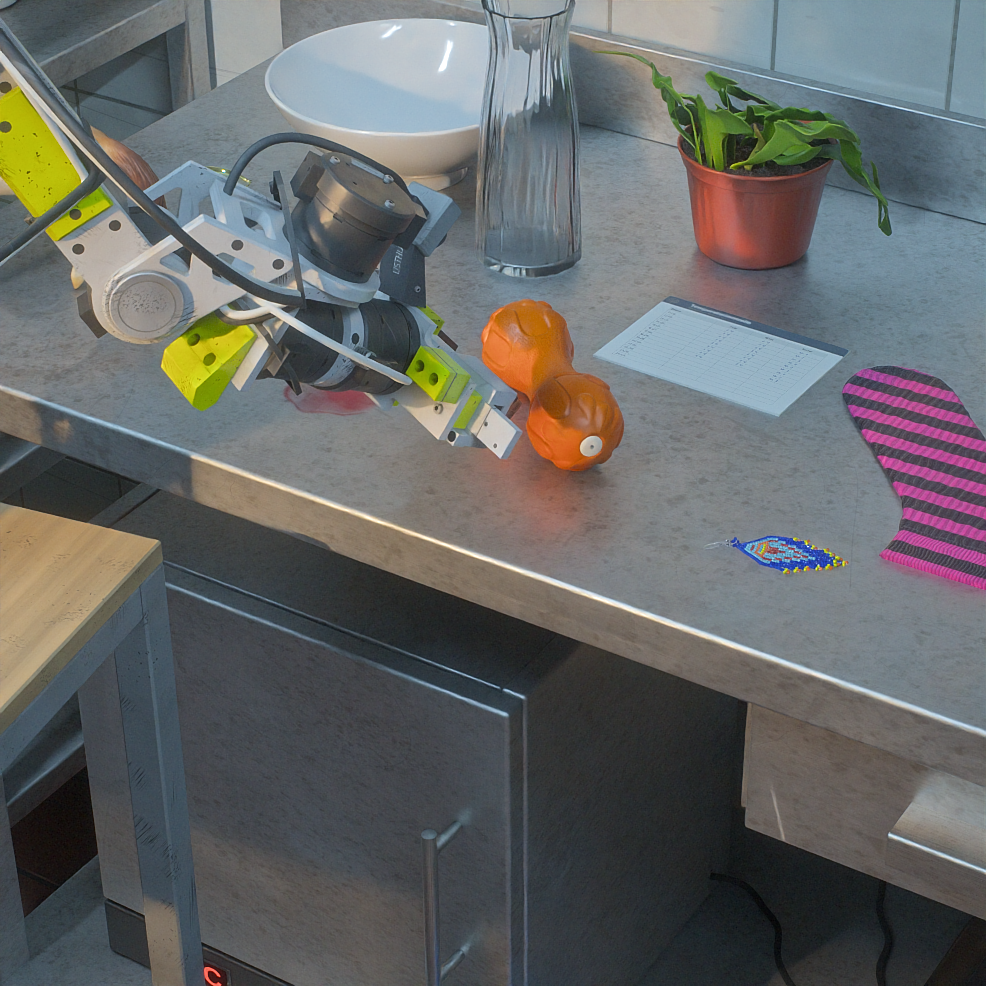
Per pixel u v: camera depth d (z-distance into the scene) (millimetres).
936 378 1661
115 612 1441
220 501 1603
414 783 1805
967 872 1386
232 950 2038
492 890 1814
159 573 1480
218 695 1884
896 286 1783
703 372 1677
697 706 2028
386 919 1902
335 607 1826
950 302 1761
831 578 1470
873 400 1638
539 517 1529
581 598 1464
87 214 1295
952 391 1646
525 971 1879
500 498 1548
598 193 1918
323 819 1886
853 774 1445
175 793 1566
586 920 1953
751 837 2264
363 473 1575
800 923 2166
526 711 1740
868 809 1452
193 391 1364
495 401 1444
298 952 1988
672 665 1449
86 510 2675
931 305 1758
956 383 1664
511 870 1797
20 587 1433
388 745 1801
